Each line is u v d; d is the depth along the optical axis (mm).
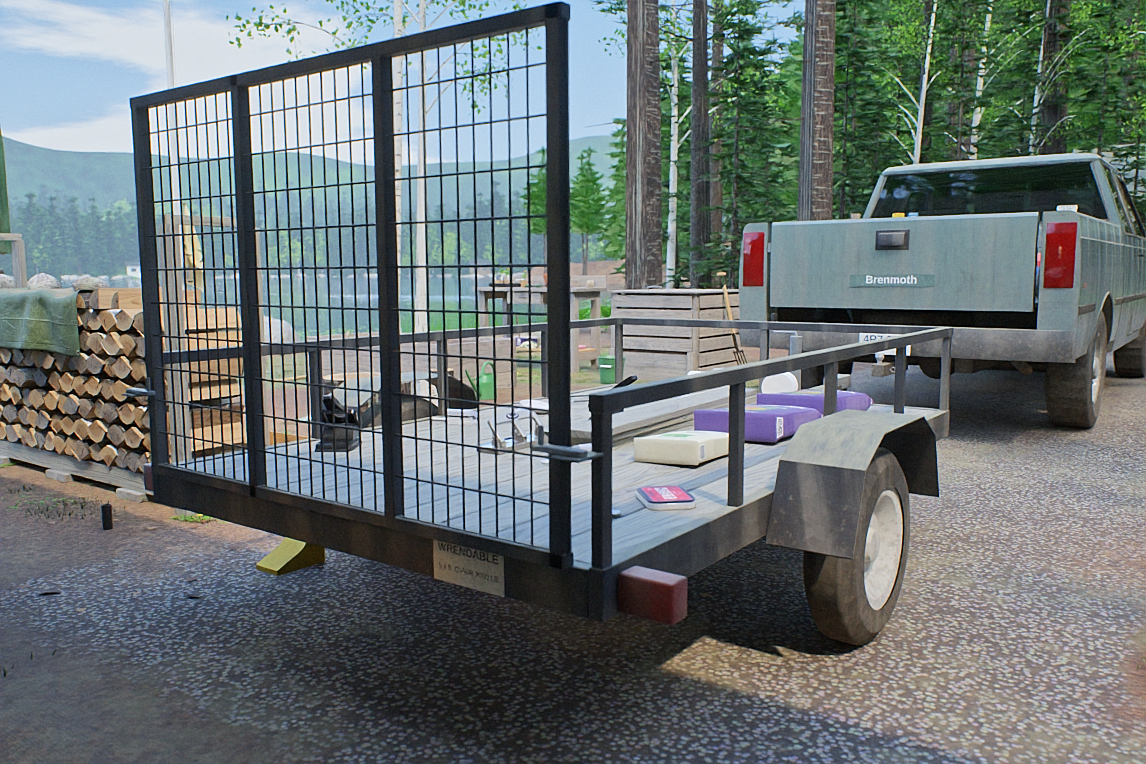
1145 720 2071
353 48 1919
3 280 5088
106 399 4280
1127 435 5630
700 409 3358
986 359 5201
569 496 1711
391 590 2945
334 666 2377
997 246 5083
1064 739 1989
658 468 2608
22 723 2084
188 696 2213
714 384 2015
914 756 1923
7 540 3522
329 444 2869
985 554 3287
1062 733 2015
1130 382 8271
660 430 3153
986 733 2017
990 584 2973
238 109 2177
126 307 4075
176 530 3647
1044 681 2270
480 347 7765
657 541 1888
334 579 3054
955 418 6309
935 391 7723
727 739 1996
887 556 2593
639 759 1916
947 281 5261
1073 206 6689
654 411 3180
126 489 4185
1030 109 19256
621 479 2472
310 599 2867
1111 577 3034
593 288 9385
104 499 4157
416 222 1870
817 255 5700
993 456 5015
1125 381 8347
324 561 3245
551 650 2471
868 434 2295
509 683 2274
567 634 2580
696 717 2096
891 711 2119
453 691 2232
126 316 4034
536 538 1928
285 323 12116
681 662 2391
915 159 22751
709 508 2165
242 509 2394
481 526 1857
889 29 24473
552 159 1640
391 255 1933
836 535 2186
